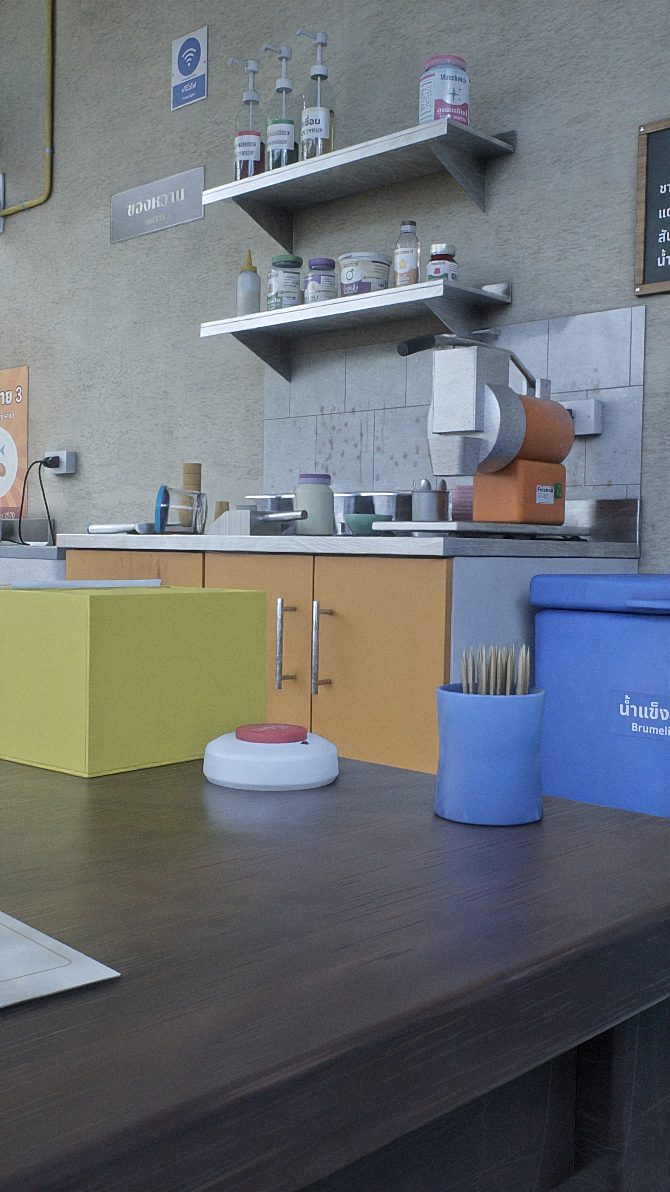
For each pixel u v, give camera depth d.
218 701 0.611
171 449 3.461
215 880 0.384
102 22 3.669
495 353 2.180
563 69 2.516
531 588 2.050
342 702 2.133
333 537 2.115
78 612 0.550
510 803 0.466
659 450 2.373
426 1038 0.279
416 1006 0.282
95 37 3.695
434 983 0.296
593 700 1.969
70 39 3.791
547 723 2.034
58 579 2.769
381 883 0.384
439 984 0.296
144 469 3.553
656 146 2.357
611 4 2.434
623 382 2.423
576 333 2.499
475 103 2.678
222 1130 0.234
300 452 3.082
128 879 0.383
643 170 2.371
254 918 0.345
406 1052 0.274
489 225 2.656
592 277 2.474
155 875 0.389
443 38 2.739
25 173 3.987
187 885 0.378
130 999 0.282
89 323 3.740
